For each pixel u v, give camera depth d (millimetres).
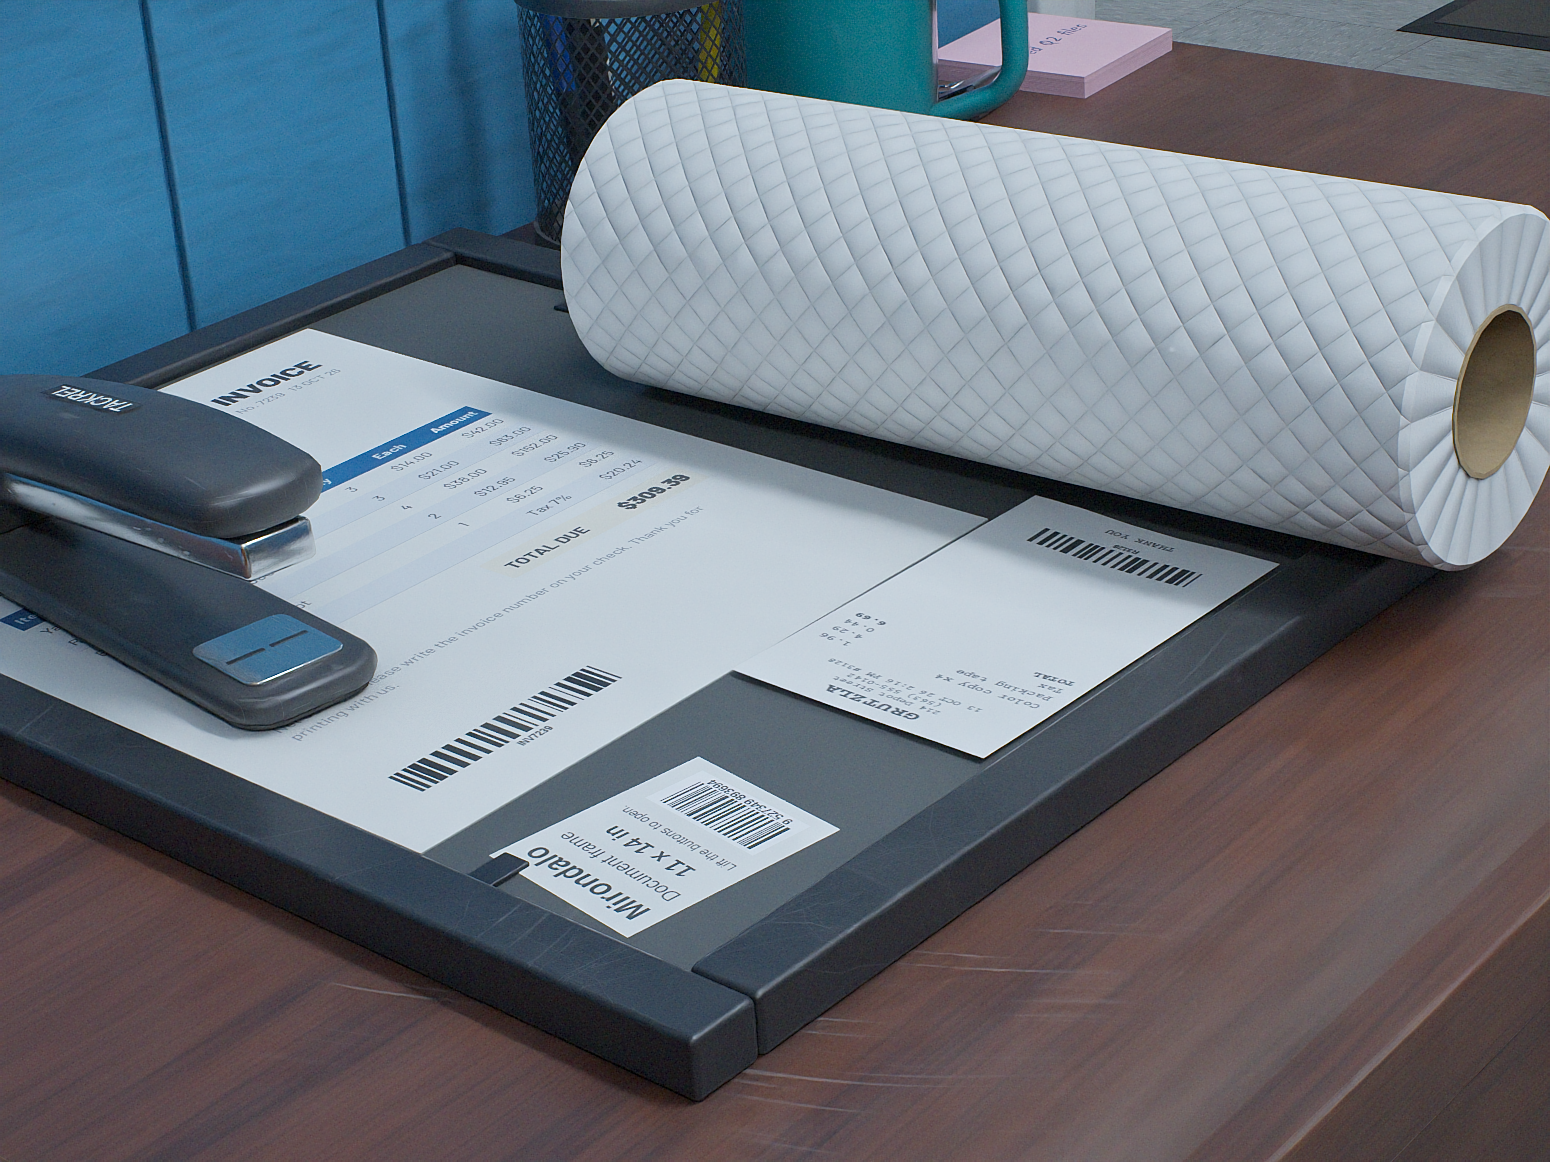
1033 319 785
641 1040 611
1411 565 791
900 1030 627
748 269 843
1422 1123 631
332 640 757
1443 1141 723
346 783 713
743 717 732
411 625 788
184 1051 636
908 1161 586
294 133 1031
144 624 774
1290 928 653
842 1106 604
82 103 958
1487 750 718
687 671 755
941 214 808
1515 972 652
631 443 890
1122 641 754
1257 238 755
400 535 840
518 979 632
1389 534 745
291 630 763
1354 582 769
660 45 1097
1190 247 763
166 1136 608
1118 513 826
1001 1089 606
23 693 756
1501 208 740
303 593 810
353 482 876
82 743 730
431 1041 633
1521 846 678
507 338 976
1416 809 695
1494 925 649
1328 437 736
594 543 827
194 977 661
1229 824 694
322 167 1044
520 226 1113
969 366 802
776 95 884
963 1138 592
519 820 693
